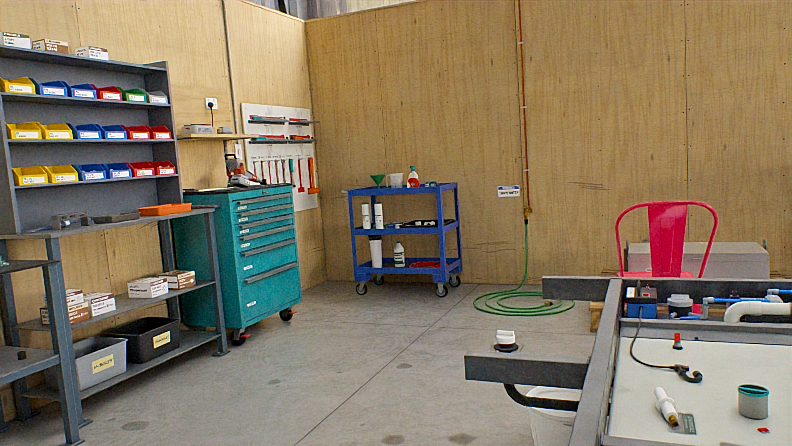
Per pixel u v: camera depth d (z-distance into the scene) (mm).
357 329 3931
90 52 3082
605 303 2114
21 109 2886
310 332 3939
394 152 5165
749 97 4080
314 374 3150
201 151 4066
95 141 3053
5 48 2647
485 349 3354
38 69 2972
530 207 4764
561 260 4722
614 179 4489
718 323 1988
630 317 2283
